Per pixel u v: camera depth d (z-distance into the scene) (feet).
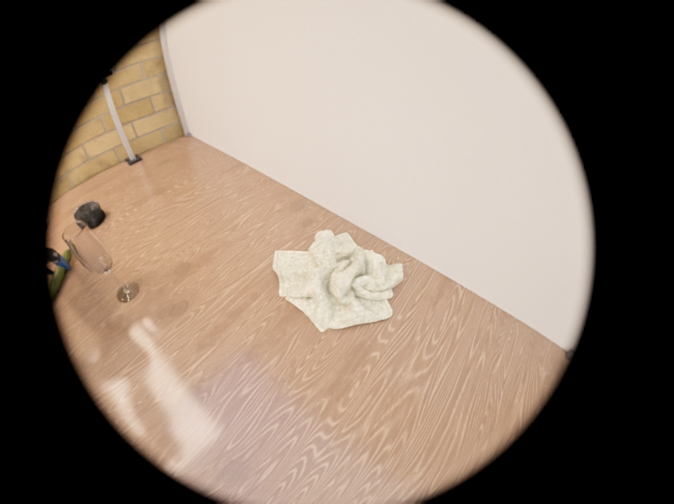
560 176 1.103
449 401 1.386
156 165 2.977
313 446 1.213
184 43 2.396
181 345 1.530
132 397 1.277
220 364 1.474
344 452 1.199
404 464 1.159
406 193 1.833
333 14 1.357
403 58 1.293
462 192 1.547
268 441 1.216
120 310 1.648
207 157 3.137
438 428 1.283
